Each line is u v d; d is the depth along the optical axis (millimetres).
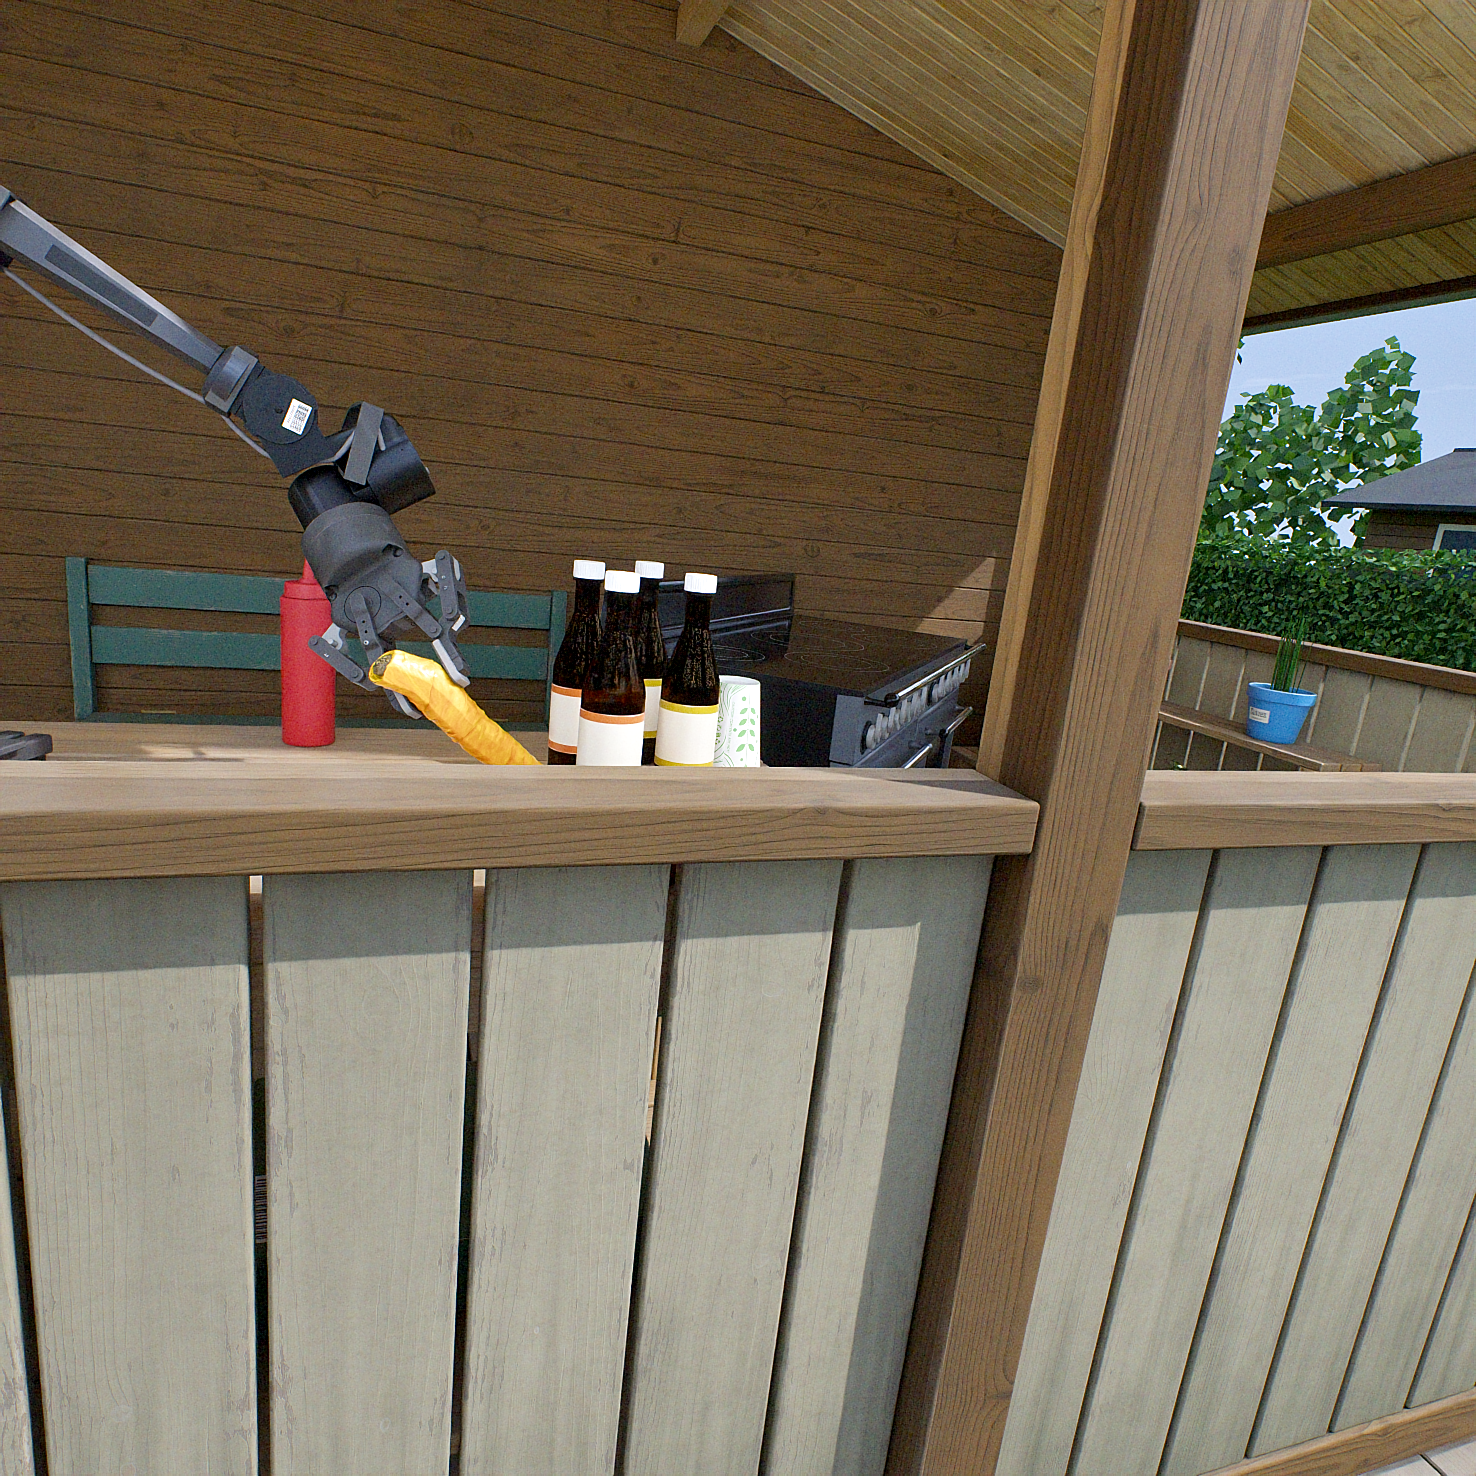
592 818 560
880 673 1796
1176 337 604
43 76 2206
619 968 631
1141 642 657
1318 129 2157
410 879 570
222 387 711
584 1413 718
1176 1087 840
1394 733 2176
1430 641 6295
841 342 2976
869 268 2944
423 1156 620
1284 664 2250
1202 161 578
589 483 2839
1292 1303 989
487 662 2836
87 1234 562
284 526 2606
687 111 2666
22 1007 519
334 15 2352
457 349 2632
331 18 2353
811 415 3005
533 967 610
